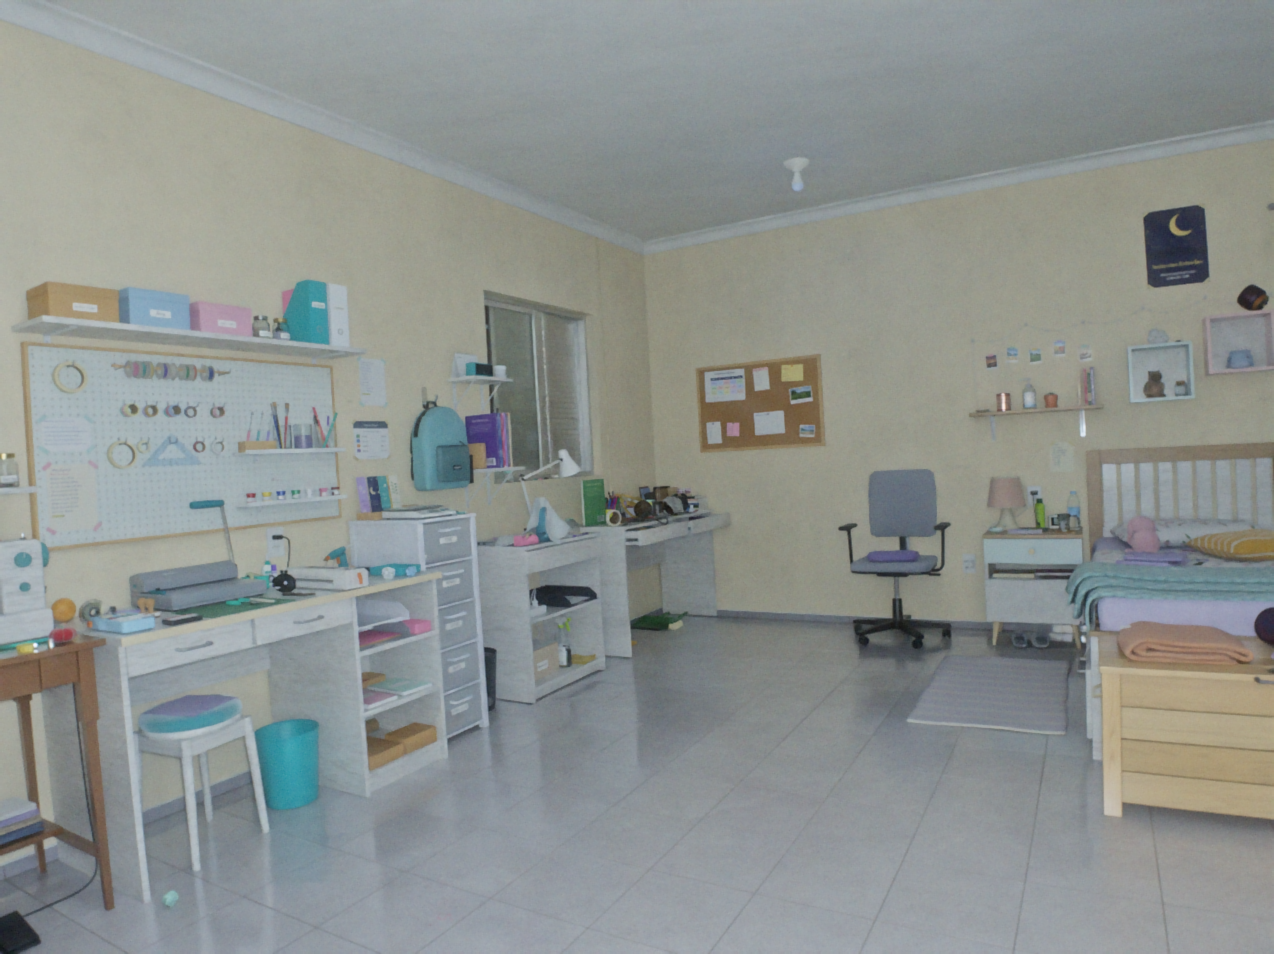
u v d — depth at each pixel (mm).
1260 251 3957
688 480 5696
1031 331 4536
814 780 2730
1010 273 4577
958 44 3026
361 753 2785
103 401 2541
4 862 2235
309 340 3051
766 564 5427
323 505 3287
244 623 2410
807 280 5192
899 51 3069
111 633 2134
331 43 2774
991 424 4580
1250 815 2124
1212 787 2170
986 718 3195
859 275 5021
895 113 3667
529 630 3784
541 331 4847
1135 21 2868
